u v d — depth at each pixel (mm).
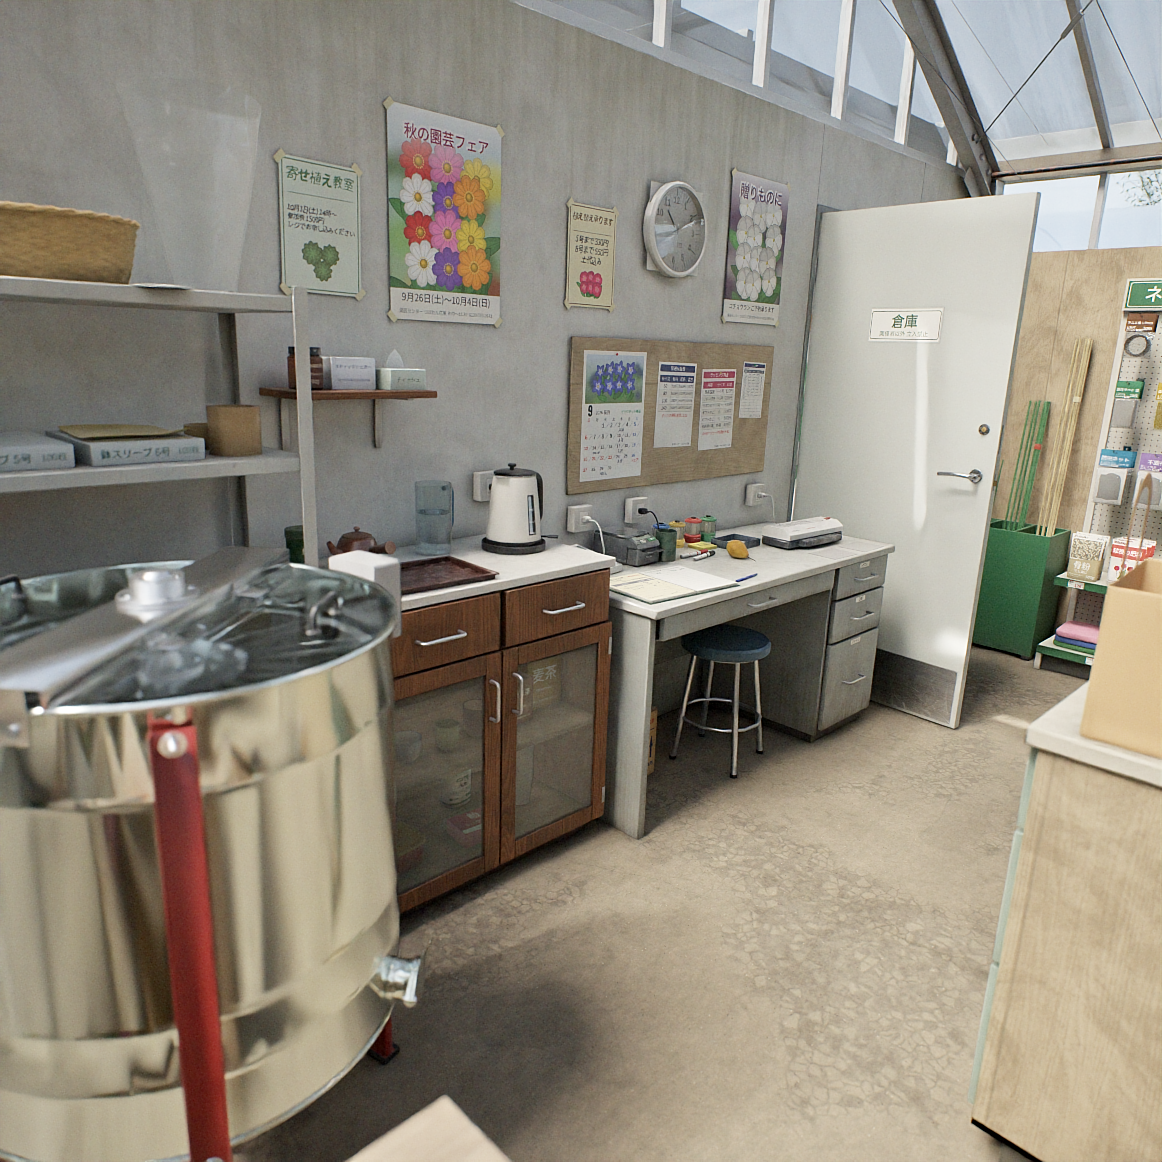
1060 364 4336
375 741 1190
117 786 942
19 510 1781
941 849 2600
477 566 2191
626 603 2457
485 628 2119
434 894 2182
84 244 1507
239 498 2058
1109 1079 1384
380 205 2198
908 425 3402
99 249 1530
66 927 974
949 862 2533
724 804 2815
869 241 3414
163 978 1013
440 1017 1881
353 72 2080
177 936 997
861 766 3112
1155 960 1310
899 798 2894
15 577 1247
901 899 2351
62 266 1492
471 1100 1677
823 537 3262
